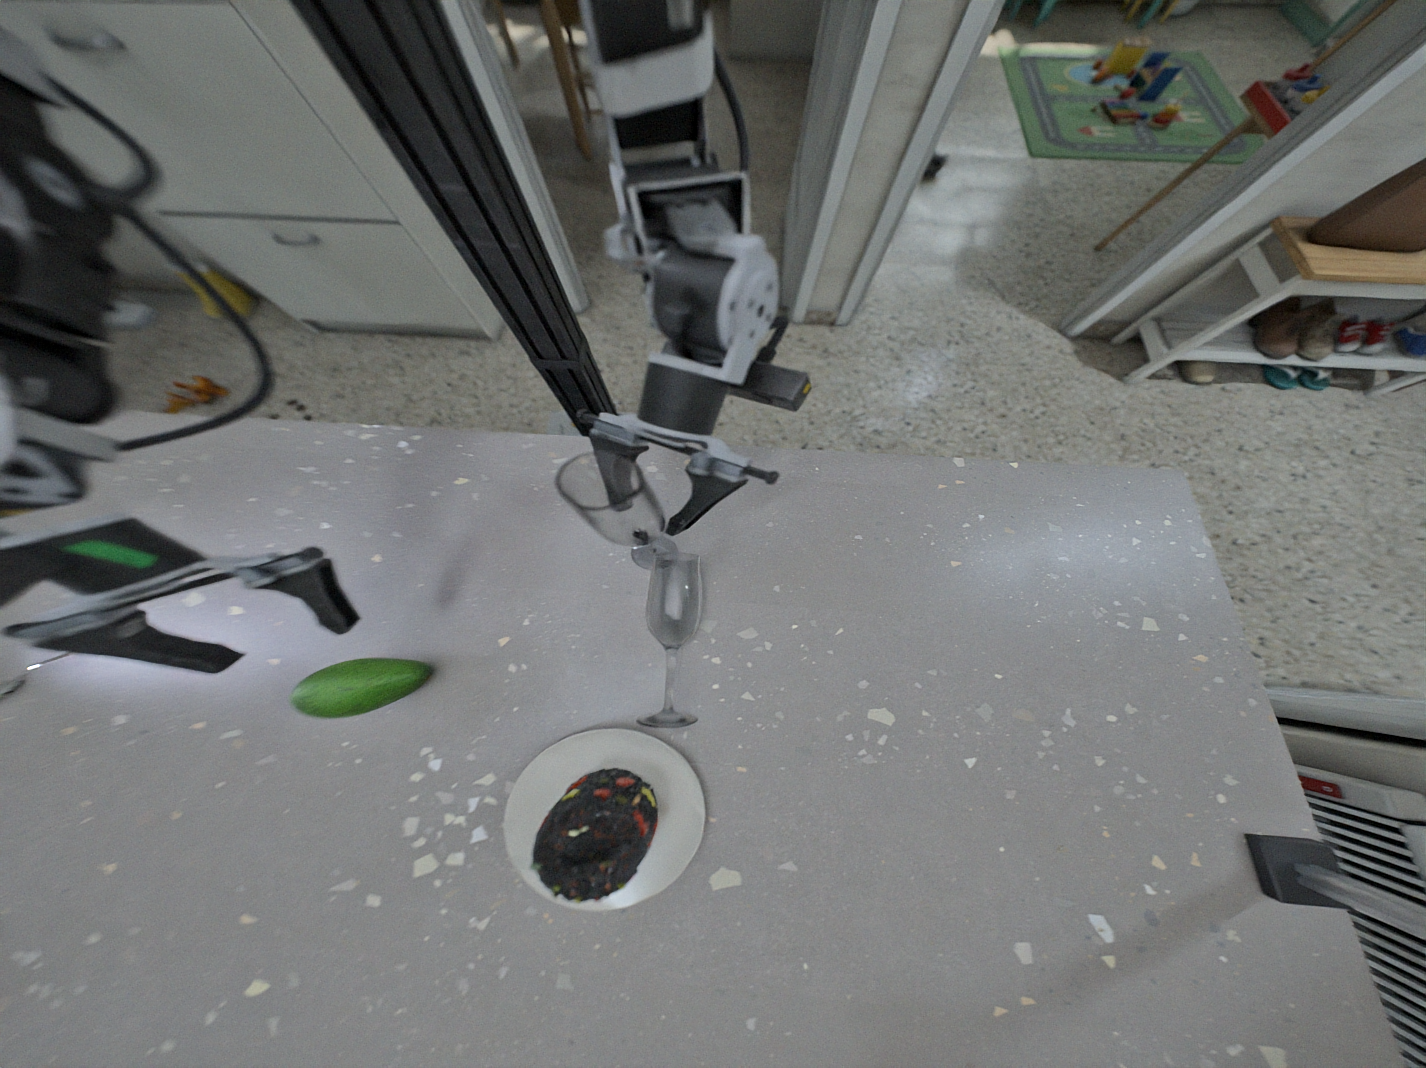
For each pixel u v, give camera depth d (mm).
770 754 343
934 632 380
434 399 1399
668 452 459
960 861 314
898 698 359
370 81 218
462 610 392
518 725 353
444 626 386
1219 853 314
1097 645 374
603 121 2073
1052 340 1477
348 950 297
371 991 289
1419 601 1104
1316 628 1079
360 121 903
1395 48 763
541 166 1925
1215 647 373
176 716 358
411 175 259
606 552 414
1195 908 302
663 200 187
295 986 290
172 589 240
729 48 2272
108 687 368
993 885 308
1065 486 438
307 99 804
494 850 319
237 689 367
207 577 244
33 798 336
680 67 206
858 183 1043
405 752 346
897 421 1346
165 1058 277
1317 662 1046
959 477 443
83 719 358
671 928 300
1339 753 460
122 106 839
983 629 381
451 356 1474
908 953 294
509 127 980
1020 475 443
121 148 921
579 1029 280
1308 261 966
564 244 1304
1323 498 1224
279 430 475
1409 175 853
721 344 199
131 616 245
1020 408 1362
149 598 238
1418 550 1159
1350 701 769
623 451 269
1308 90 1074
